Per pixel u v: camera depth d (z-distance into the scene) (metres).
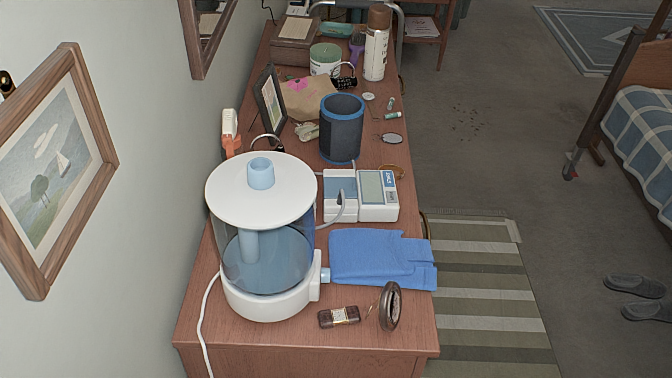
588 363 1.729
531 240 2.158
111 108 0.590
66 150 0.481
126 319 0.663
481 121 2.842
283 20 1.545
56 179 0.465
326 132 1.104
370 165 1.159
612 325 1.851
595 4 4.298
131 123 0.652
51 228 0.460
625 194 2.418
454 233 2.161
